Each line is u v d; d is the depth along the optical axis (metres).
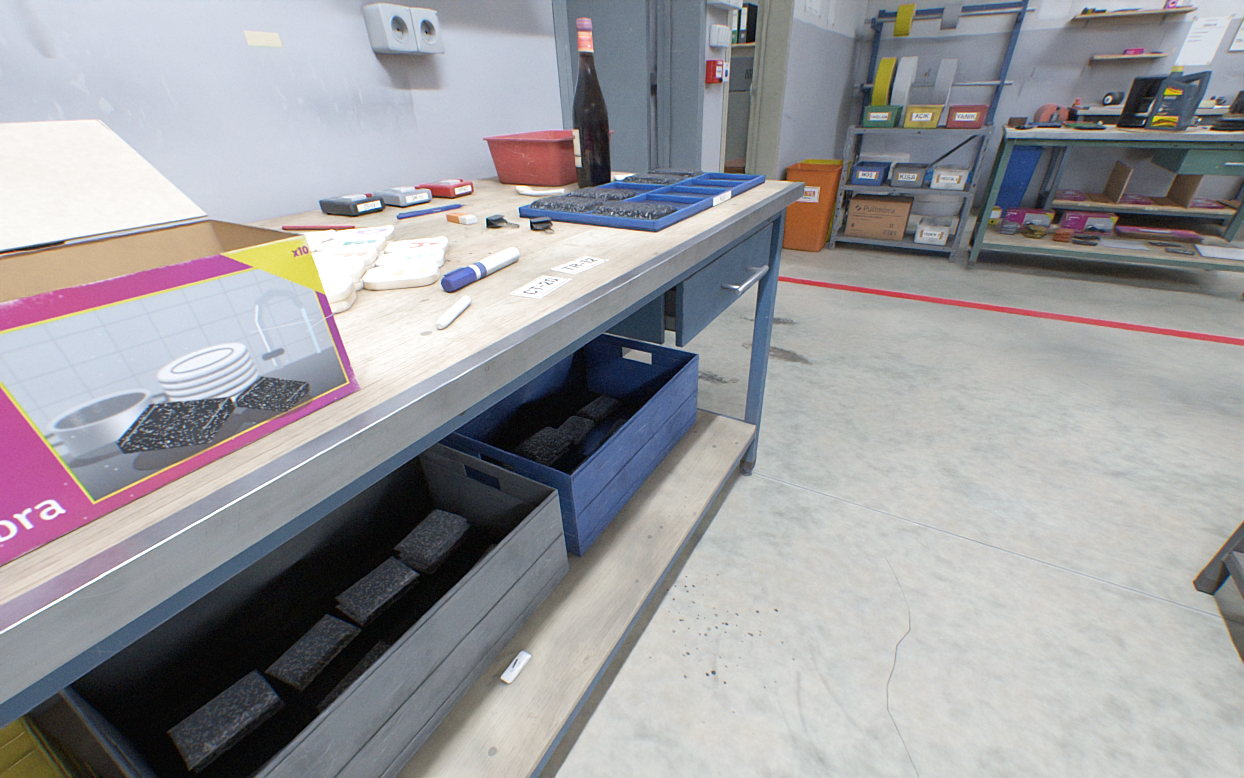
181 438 0.290
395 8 0.998
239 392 0.310
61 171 0.340
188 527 0.260
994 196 3.088
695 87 2.263
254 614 0.897
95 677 0.720
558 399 1.552
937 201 4.668
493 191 1.153
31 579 0.234
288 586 0.939
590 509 1.067
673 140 2.420
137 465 0.276
